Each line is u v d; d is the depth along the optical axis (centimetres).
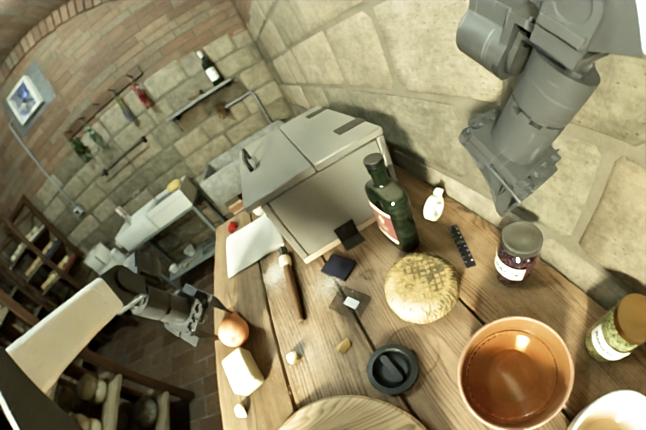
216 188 158.7
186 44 140.0
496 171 21.6
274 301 51.3
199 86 159.1
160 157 172.1
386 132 65.4
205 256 198.8
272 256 63.4
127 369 88.6
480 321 31.3
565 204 24.3
